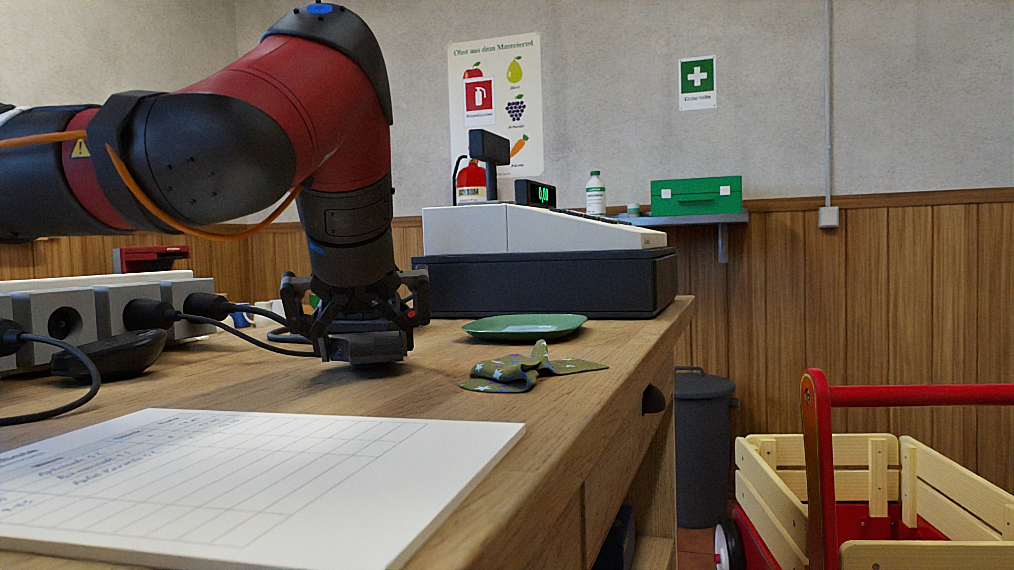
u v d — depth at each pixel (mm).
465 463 369
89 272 2598
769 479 1659
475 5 2964
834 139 2550
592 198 2616
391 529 286
